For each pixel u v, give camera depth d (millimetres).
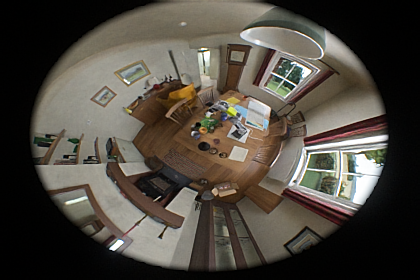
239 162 760
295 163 689
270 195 537
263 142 1571
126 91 670
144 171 928
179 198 685
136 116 1106
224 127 918
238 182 1241
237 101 1083
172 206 414
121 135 1167
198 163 1454
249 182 1212
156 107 1472
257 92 1534
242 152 798
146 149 1557
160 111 1688
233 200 1000
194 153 1534
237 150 810
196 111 1914
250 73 999
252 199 711
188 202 651
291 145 1101
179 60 773
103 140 629
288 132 1164
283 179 637
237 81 1364
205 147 770
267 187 830
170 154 1519
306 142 612
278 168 994
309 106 626
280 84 824
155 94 1147
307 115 760
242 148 814
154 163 1298
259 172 1295
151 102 1229
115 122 851
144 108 1175
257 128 906
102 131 568
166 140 1645
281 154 1228
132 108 940
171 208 364
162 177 1113
